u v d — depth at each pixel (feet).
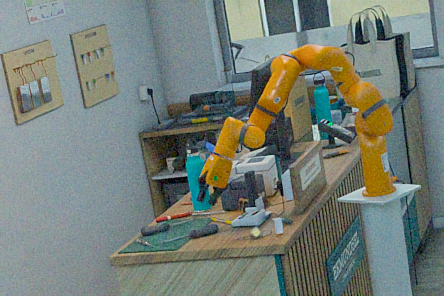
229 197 13.197
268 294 11.763
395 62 19.261
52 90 17.812
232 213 13.143
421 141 20.792
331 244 13.567
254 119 12.303
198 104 21.450
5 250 16.197
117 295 19.745
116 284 19.736
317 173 13.357
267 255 11.616
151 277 12.183
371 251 12.699
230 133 12.002
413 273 19.124
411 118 19.876
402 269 12.691
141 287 12.269
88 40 19.196
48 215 17.511
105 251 19.397
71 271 18.128
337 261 13.682
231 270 11.818
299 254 12.135
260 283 11.752
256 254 11.612
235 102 21.390
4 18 16.615
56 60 18.120
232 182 13.123
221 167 12.099
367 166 12.426
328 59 11.851
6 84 16.541
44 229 17.357
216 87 22.130
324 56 11.827
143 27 21.699
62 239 17.905
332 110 18.031
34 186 17.144
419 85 20.742
